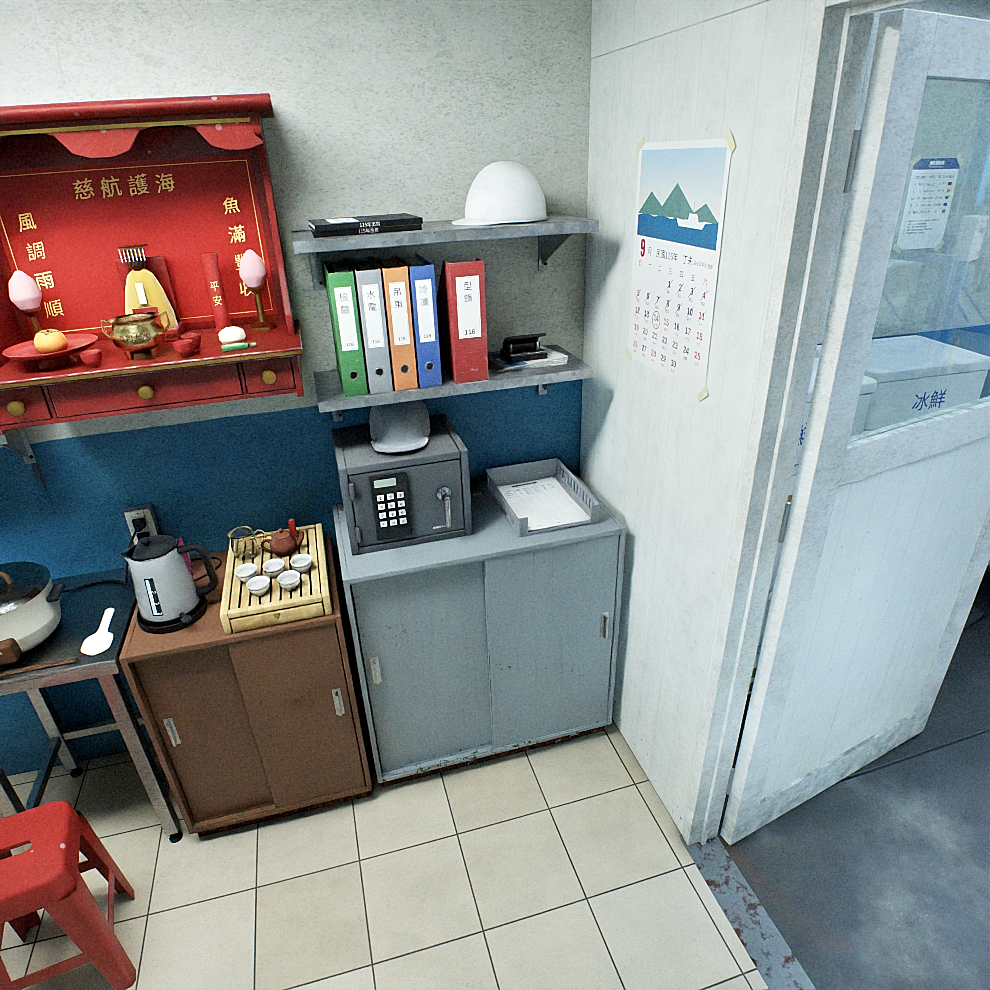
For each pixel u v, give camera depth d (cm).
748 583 147.8
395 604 182.1
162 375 148.8
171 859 191.9
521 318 199.3
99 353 143.3
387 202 174.8
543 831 196.7
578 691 214.5
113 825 202.5
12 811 175.7
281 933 172.0
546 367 184.0
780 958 161.1
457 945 168.0
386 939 170.0
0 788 171.5
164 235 162.2
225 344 157.7
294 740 188.3
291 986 160.2
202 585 188.4
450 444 180.5
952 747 216.1
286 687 179.2
